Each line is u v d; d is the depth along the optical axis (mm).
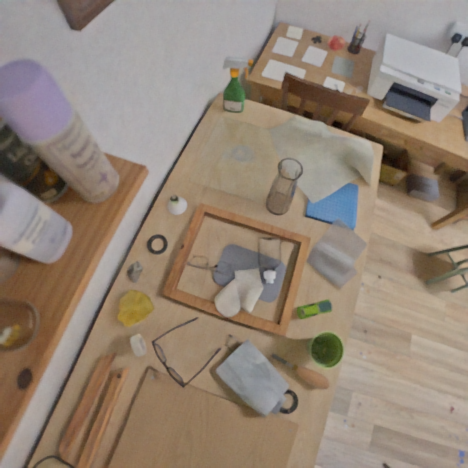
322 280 774
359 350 1537
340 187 881
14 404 269
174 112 786
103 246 354
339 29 1456
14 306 274
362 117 1248
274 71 1324
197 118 980
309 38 1466
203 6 691
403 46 1227
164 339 691
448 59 1221
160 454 577
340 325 729
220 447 592
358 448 1335
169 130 800
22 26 289
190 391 637
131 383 644
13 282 321
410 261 1767
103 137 522
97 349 668
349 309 746
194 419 612
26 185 319
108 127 526
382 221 1869
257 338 706
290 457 600
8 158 273
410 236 1839
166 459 574
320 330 721
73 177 305
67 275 330
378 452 1328
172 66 670
